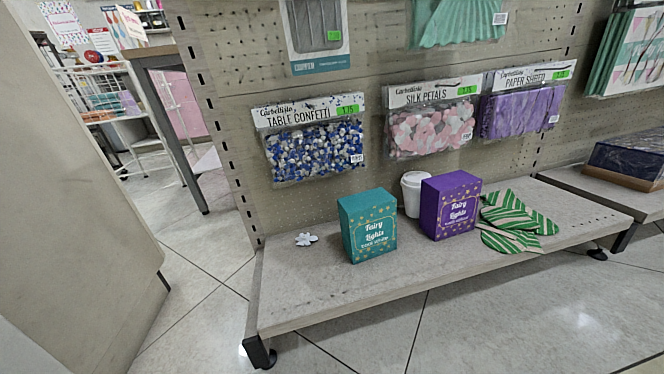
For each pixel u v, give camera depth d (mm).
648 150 630
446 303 598
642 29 574
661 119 846
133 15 1419
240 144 549
